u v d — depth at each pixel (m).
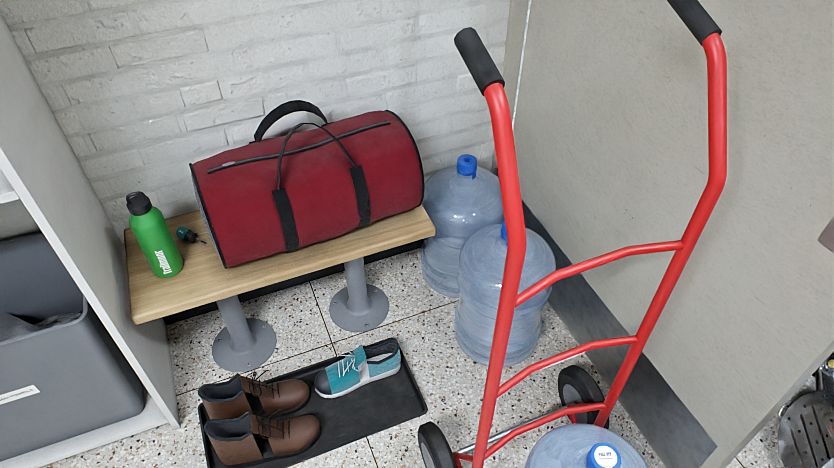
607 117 1.381
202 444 1.618
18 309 1.558
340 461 1.587
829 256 0.945
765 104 0.977
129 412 1.574
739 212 1.093
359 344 1.847
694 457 1.436
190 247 1.521
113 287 1.378
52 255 1.496
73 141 1.370
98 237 1.377
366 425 1.655
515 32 1.641
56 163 1.215
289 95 1.514
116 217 1.559
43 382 1.359
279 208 1.347
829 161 0.900
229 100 1.461
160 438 1.629
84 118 1.348
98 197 1.494
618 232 1.471
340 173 1.402
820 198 0.931
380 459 1.592
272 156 1.400
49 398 1.407
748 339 1.162
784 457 1.544
